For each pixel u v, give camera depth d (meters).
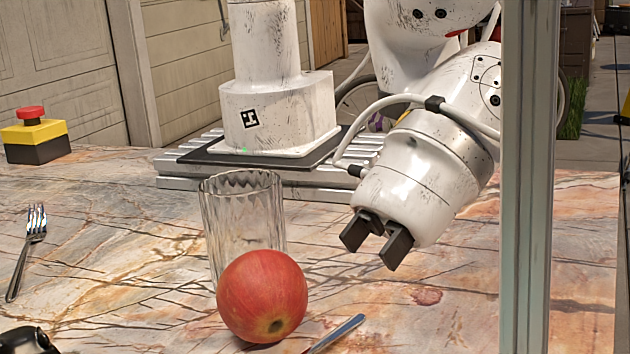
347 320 0.494
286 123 0.765
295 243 0.645
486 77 0.455
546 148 0.264
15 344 0.359
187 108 4.311
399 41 0.519
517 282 0.291
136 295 0.570
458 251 0.599
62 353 0.492
